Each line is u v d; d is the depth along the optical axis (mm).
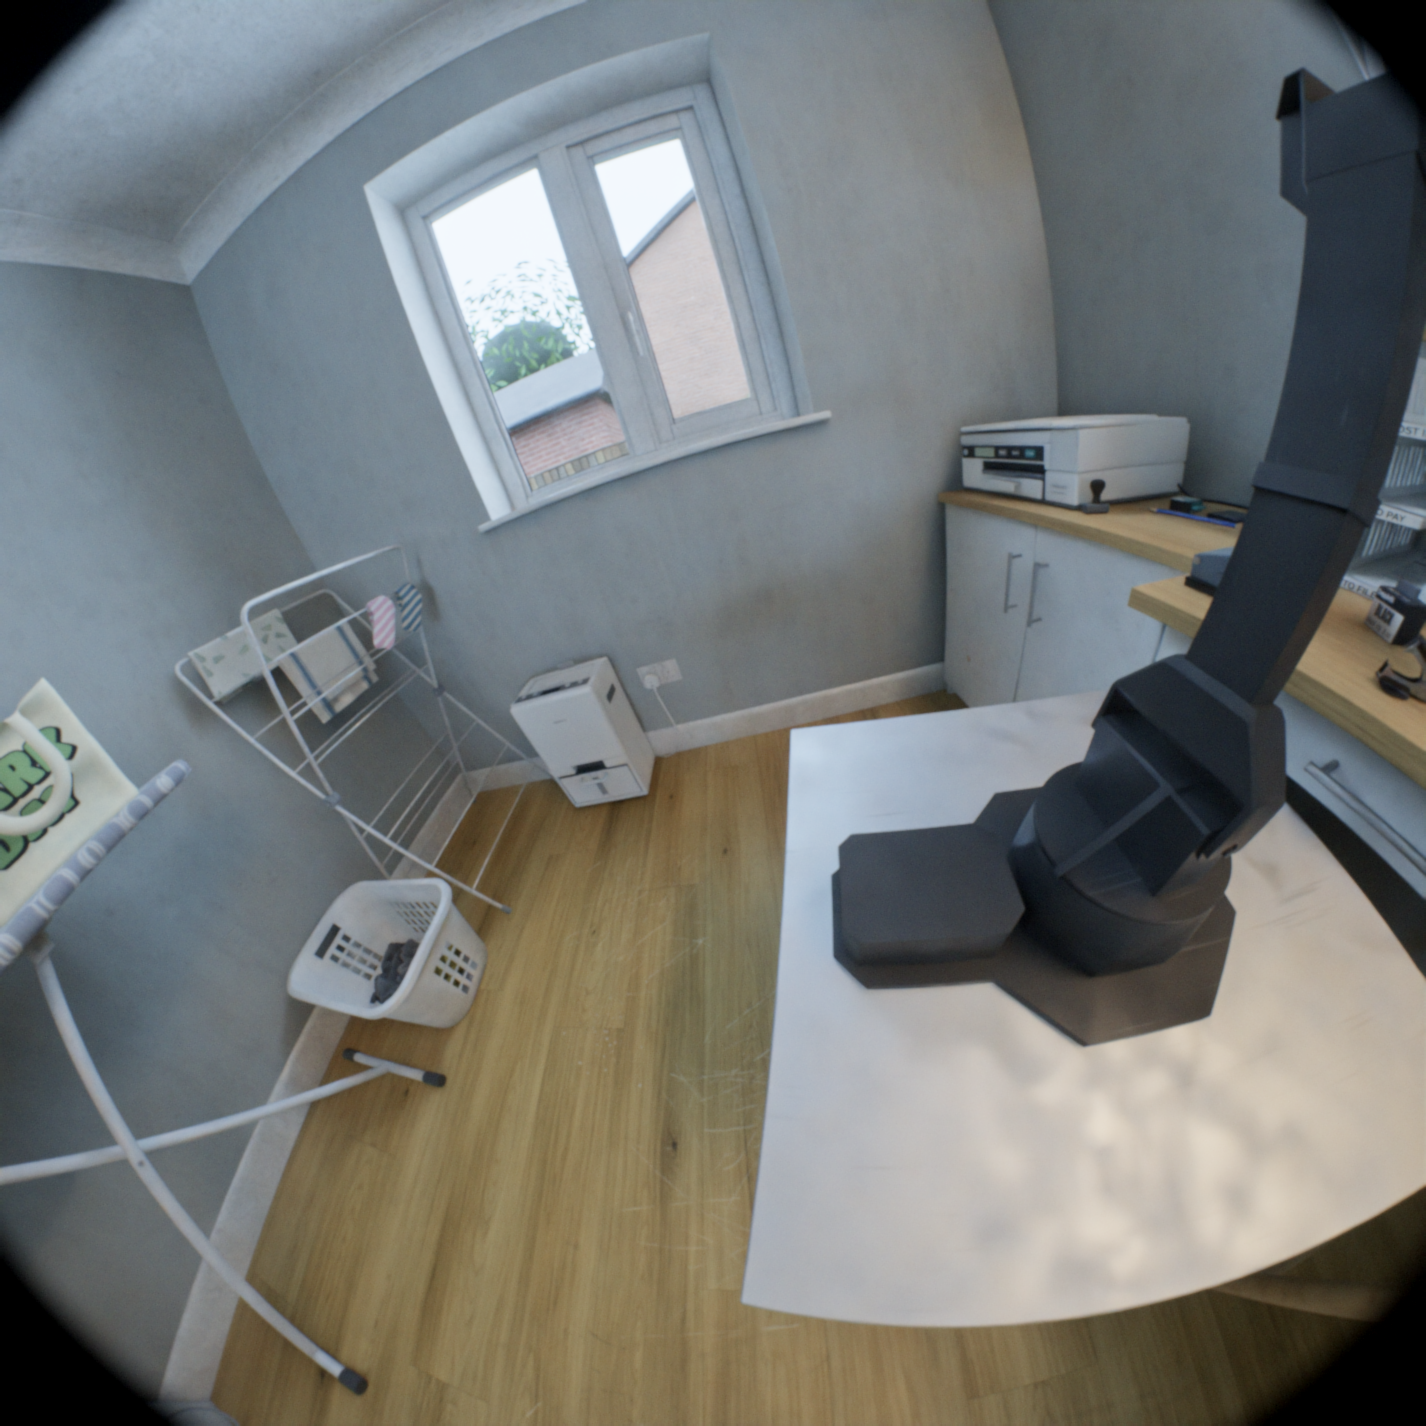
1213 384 420
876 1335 208
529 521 1054
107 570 434
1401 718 96
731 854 1064
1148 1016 136
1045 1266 69
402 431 877
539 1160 503
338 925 856
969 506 868
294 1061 592
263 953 652
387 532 1034
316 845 910
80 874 209
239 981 565
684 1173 469
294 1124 501
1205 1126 82
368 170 460
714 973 793
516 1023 763
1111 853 167
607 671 1230
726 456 980
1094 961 163
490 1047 715
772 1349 216
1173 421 485
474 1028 760
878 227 647
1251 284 255
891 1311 75
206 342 587
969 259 668
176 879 509
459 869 1263
